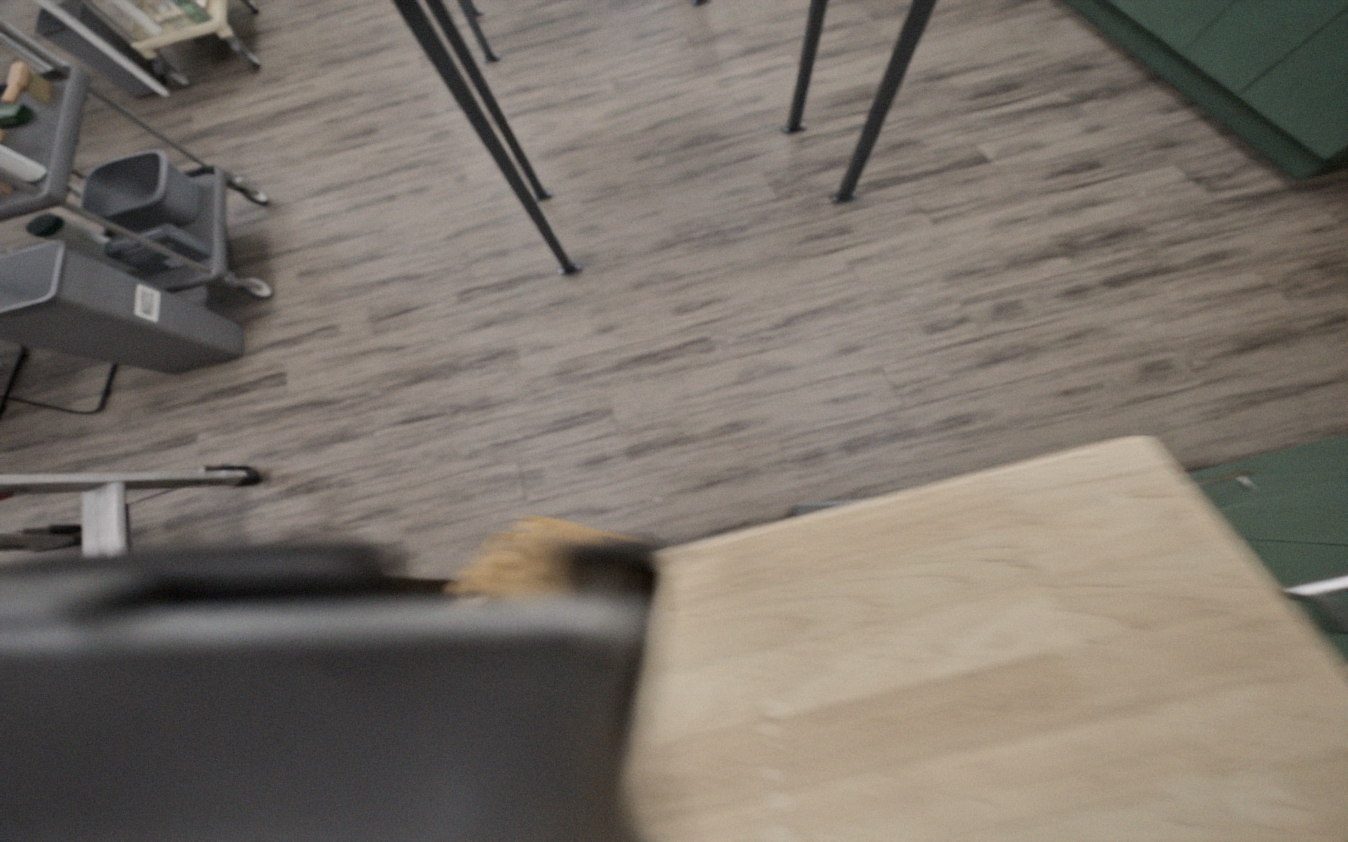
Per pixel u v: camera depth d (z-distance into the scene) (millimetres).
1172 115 1391
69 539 1238
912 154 1448
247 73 2020
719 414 1207
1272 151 1284
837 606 227
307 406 1359
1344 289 1144
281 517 1240
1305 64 1136
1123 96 1438
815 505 822
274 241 1624
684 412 1220
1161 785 190
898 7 1703
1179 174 1314
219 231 1410
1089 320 1188
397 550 1172
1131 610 213
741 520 1104
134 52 1978
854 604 226
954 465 1096
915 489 256
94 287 1103
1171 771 191
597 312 1365
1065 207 1317
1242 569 214
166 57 2142
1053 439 1092
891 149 1464
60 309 1055
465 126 1732
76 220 1787
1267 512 549
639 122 1636
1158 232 1256
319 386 1380
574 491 1176
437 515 1193
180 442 1363
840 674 217
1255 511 565
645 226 1462
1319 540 427
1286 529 477
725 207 1454
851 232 1367
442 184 1633
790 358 1242
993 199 1354
